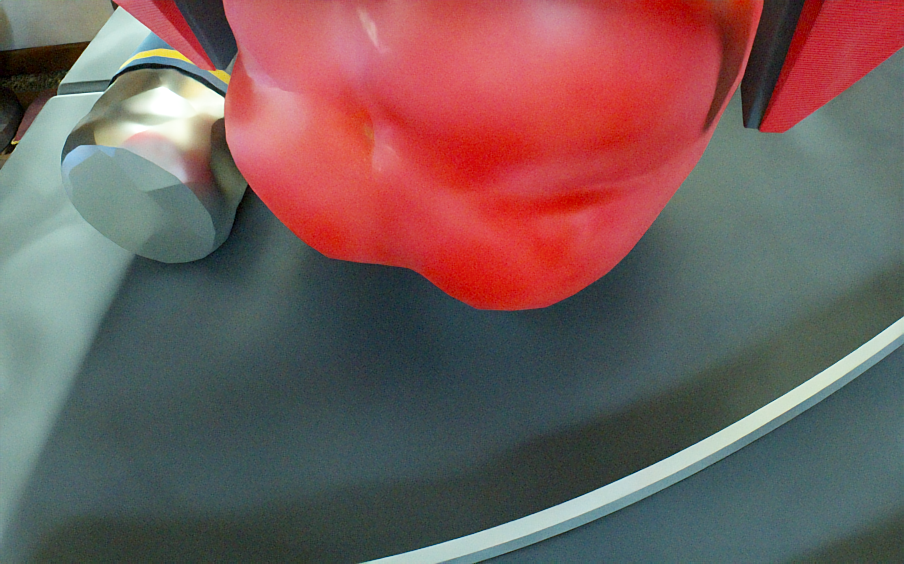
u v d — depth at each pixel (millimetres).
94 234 104
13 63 1701
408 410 76
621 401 76
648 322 88
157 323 87
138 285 94
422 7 52
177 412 72
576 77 51
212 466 65
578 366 82
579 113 52
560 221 61
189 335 86
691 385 76
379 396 78
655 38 53
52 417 67
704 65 59
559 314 91
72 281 93
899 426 62
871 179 110
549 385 79
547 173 57
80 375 75
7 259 95
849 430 64
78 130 85
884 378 70
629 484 56
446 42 52
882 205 103
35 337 80
